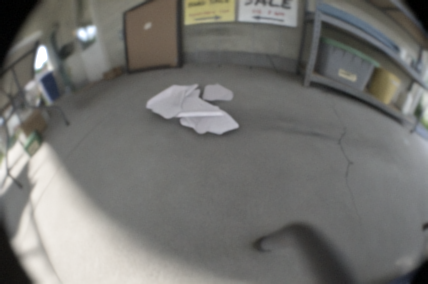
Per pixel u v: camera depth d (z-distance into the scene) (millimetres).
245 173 349
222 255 214
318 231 76
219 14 815
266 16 736
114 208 271
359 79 585
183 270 189
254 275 180
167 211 279
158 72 1140
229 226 257
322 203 268
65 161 378
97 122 582
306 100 641
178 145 427
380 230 163
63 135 538
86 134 511
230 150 406
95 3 661
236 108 570
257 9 717
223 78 853
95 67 1515
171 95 574
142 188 319
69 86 1850
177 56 1093
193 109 503
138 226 247
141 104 660
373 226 181
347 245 178
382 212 195
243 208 284
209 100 629
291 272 173
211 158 387
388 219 170
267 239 168
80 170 349
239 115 532
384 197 224
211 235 244
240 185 325
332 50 554
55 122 745
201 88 741
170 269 188
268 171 349
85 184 311
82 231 203
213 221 266
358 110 613
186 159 387
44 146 475
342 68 605
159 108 499
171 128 490
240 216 271
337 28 568
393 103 648
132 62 1250
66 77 1858
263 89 717
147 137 461
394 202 195
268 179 332
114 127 526
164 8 819
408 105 417
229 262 203
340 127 478
